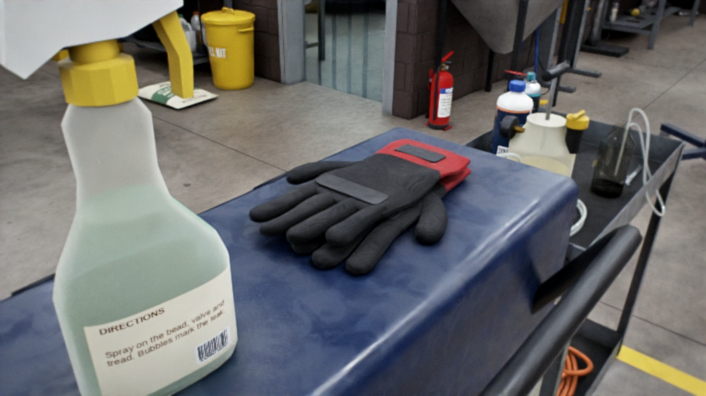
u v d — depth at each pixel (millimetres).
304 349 380
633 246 471
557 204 585
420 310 422
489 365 567
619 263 447
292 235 467
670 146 1498
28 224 2718
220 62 4539
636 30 6187
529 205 565
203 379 355
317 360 371
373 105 4359
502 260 501
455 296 448
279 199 520
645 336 2071
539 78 4834
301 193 529
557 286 591
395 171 566
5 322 400
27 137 3693
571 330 379
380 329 399
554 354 359
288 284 444
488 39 3968
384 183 541
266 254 481
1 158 3394
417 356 420
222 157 3449
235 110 4215
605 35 6782
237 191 3052
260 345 383
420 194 534
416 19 3749
